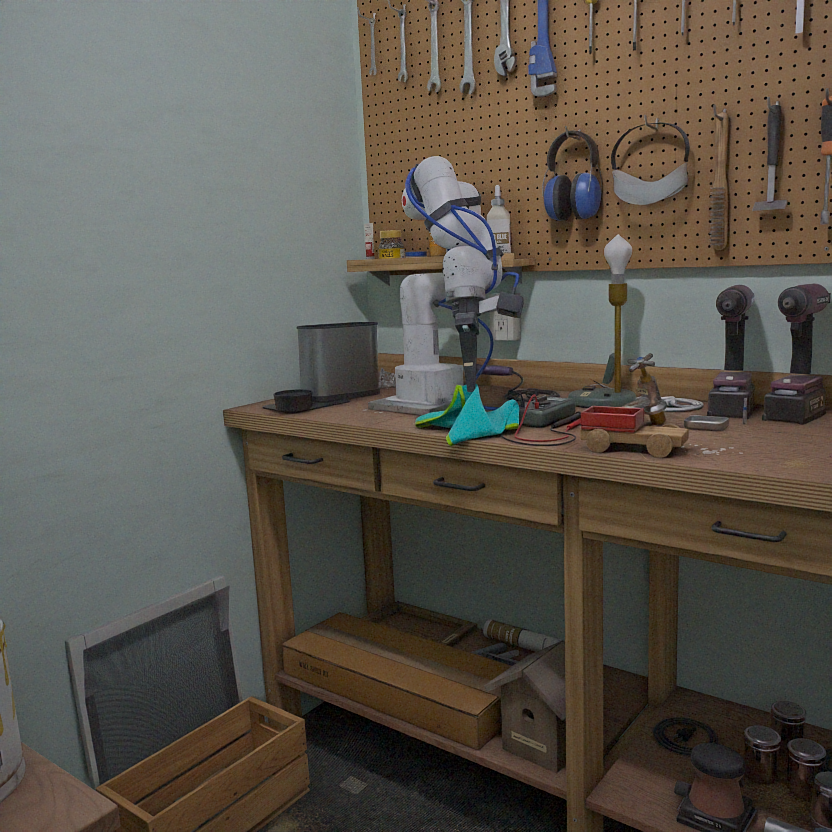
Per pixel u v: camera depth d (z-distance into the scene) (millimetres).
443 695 1774
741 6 1563
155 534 1800
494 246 1546
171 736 1881
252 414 1854
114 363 1684
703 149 1654
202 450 1883
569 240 1871
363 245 2270
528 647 2114
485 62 1917
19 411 1534
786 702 1667
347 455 1732
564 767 1643
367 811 1834
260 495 1978
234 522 1979
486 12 1892
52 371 1579
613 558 1978
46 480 1588
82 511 1654
